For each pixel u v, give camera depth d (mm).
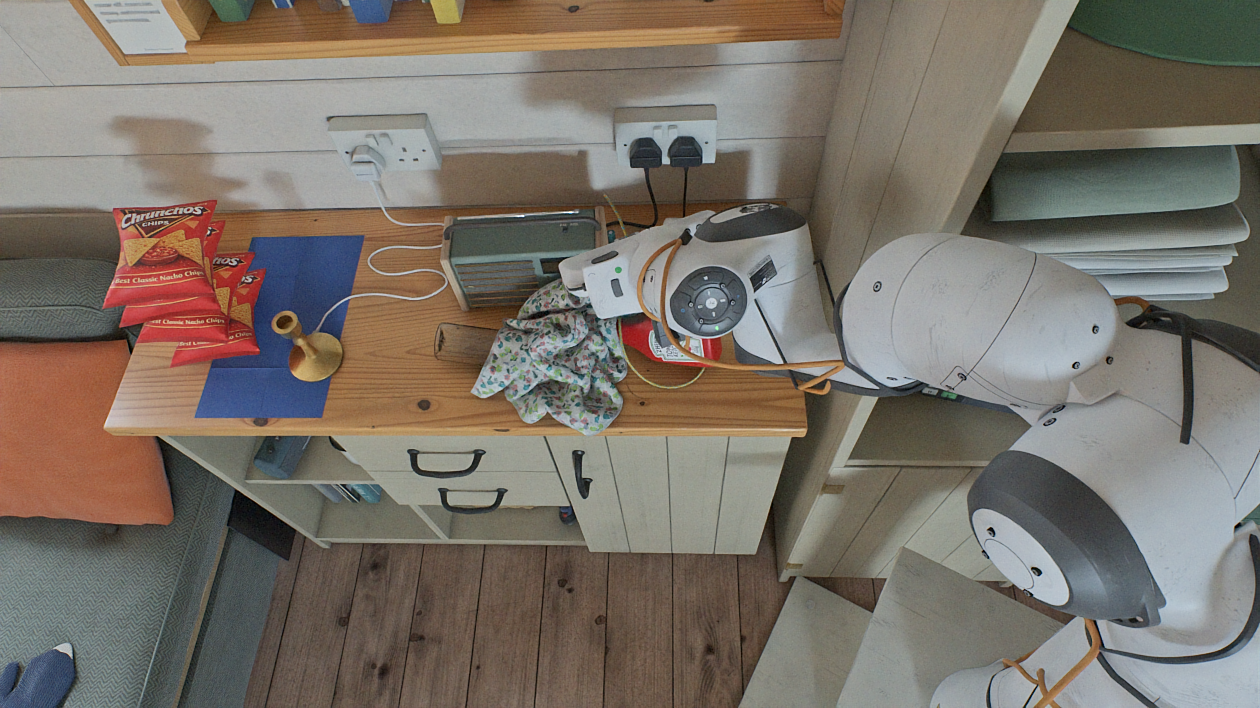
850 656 1701
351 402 1200
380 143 1198
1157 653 503
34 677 1386
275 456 1490
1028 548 456
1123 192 787
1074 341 471
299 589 1878
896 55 808
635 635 1767
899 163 797
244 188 1352
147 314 1114
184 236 1086
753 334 801
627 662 1741
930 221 700
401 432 1182
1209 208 813
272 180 1331
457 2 831
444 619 1818
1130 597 446
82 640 1424
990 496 476
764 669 1701
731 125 1183
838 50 1060
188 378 1243
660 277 749
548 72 1113
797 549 1550
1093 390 477
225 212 1414
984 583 1765
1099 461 451
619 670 1734
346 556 1908
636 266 825
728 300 730
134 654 1409
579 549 1871
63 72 1146
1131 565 437
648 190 1243
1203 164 786
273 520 1791
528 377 1146
